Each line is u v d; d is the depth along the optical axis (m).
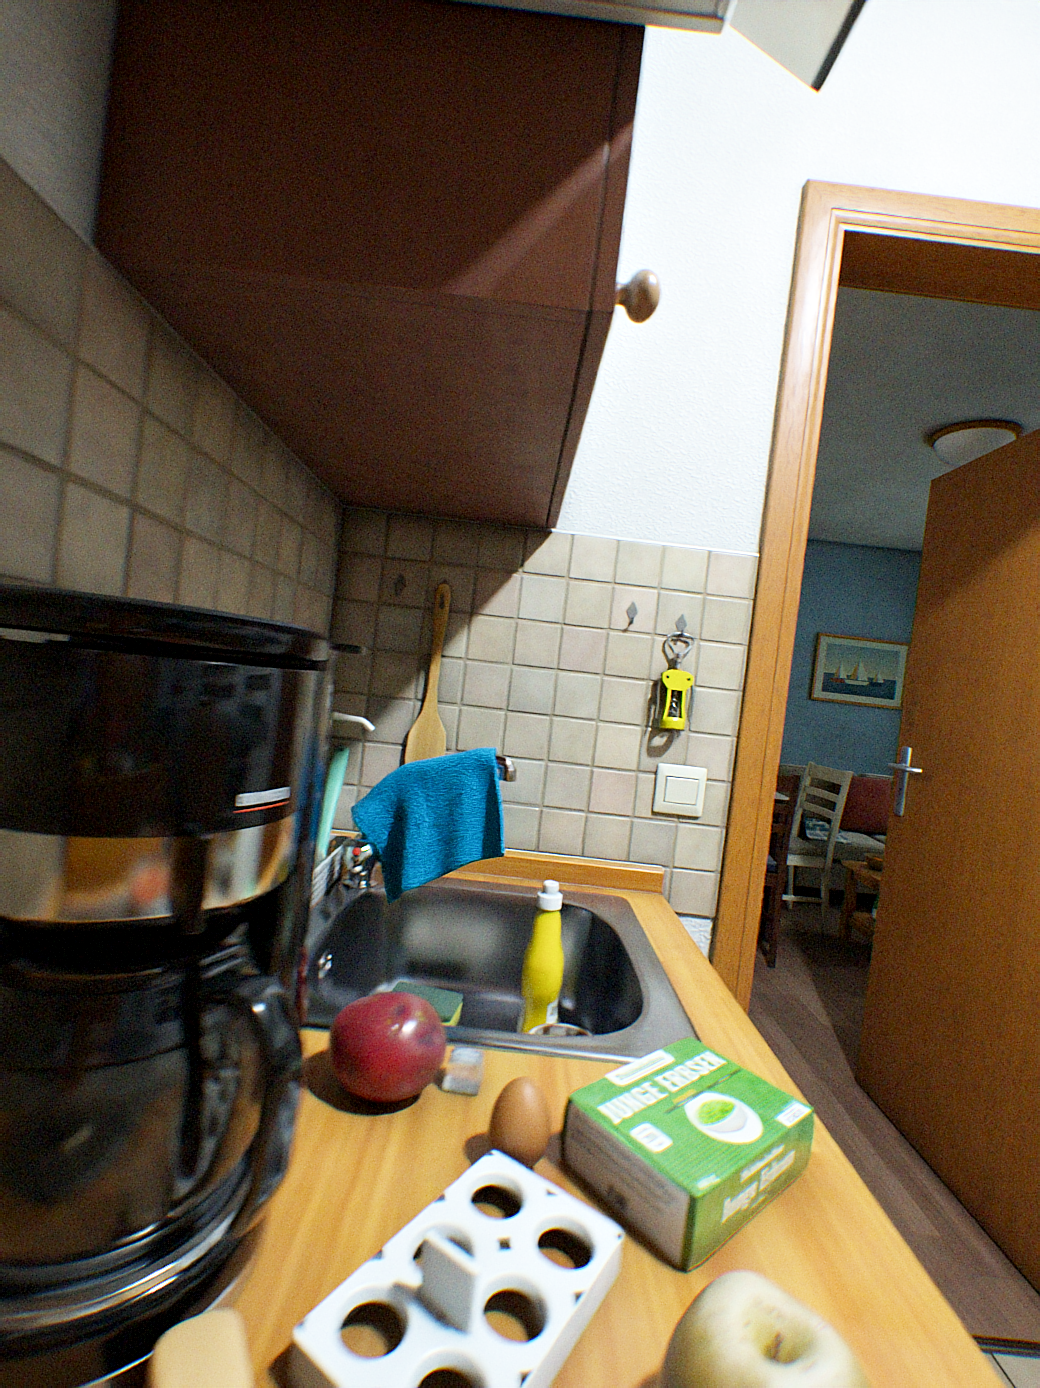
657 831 1.066
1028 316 1.982
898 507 3.851
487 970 0.951
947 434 2.776
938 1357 0.328
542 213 0.432
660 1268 0.360
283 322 0.493
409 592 1.054
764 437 1.060
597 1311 0.331
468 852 0.853
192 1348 0.263
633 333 1.054
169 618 0.254
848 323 2.120
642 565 1.057
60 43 0.386
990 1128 1.549
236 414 0.649
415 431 0.687
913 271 1.123
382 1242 0.357
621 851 1.066
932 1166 1.724
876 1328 0.339
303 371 0.574
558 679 1.059
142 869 0.261
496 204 0.431
